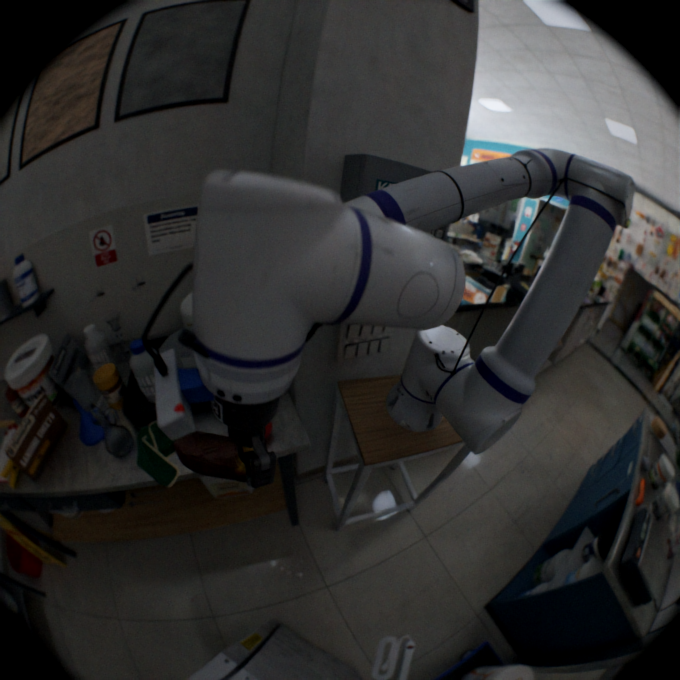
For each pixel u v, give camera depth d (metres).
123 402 0.539
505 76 1.746
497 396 0.469
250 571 0.924
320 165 0.472
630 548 0.276
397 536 1.164
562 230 0.336
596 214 0.259
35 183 0.237
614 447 1.048
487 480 1.457
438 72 0.355
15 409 0.354
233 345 0.162
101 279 0.612
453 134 0.510
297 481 1.367
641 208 2.243
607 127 1.266
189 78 0.350
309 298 0.162
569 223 0.316
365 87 0.363
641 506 0.405
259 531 1.101
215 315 0.150
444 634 0.705
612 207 0.231
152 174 0.526
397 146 0.497
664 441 0.639
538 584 0.746
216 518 0.950
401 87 0.379
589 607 0.281
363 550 1.093
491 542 1.112
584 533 0.683
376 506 1.299
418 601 0.871
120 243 0.587
